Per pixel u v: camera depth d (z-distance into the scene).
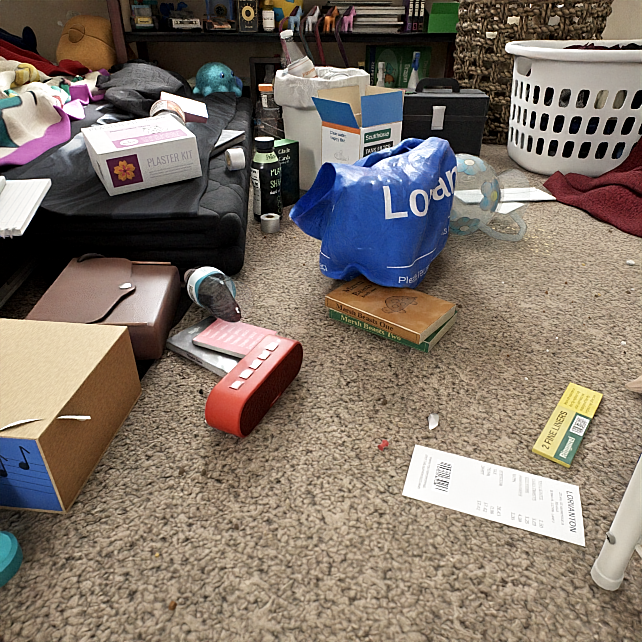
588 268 0.980
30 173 0.932
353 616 0.420
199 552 0.468
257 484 0.534
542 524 0.493
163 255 0.889
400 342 0.758
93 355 0.555
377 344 0.756
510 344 0.758
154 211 0.857
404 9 2.078
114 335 0.588
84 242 0.865
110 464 0.557
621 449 0.581
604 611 0.427
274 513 0.504
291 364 0.660
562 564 0.461
